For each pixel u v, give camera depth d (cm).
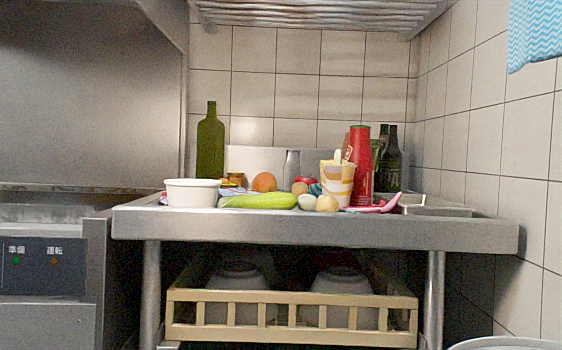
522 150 79.1
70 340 74.8
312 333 82.5
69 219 78.8
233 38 138.8
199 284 109.5
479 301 93.2
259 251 116.9
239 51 139.0
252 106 139.7
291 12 125.1
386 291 101.5
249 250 115.1
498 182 86.9
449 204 93.3
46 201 131.4
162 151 132.6
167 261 117.4
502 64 87.5
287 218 75.0
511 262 81.4
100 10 130.7
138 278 93.3
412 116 140.8
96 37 131.0
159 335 80.1
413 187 138.9
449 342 108.0
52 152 132.1
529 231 76.1
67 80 131.3
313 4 115.4
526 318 76.3
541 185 73.2
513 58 45.7
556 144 69.9
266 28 138.9
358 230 75.3
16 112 131.4
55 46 130.9
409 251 140.9
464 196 101.8
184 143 133.9
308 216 75.1
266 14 125.2
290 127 140.2
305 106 140.1
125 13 130.9
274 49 139.2
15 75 131.0
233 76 139.3
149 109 132.1
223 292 81.9
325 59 139.6
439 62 121.5
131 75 131.6
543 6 39.6
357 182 102.0
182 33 126.4
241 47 139.0
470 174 99.2
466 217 82.3
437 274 80.1
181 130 133.7
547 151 72.0
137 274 92.5
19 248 73.9
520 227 78.8
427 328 81.1
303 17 126.1
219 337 82.2
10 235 74.1
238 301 82.0
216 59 139.0
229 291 82.0
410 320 83.1
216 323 86.1
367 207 88.4
